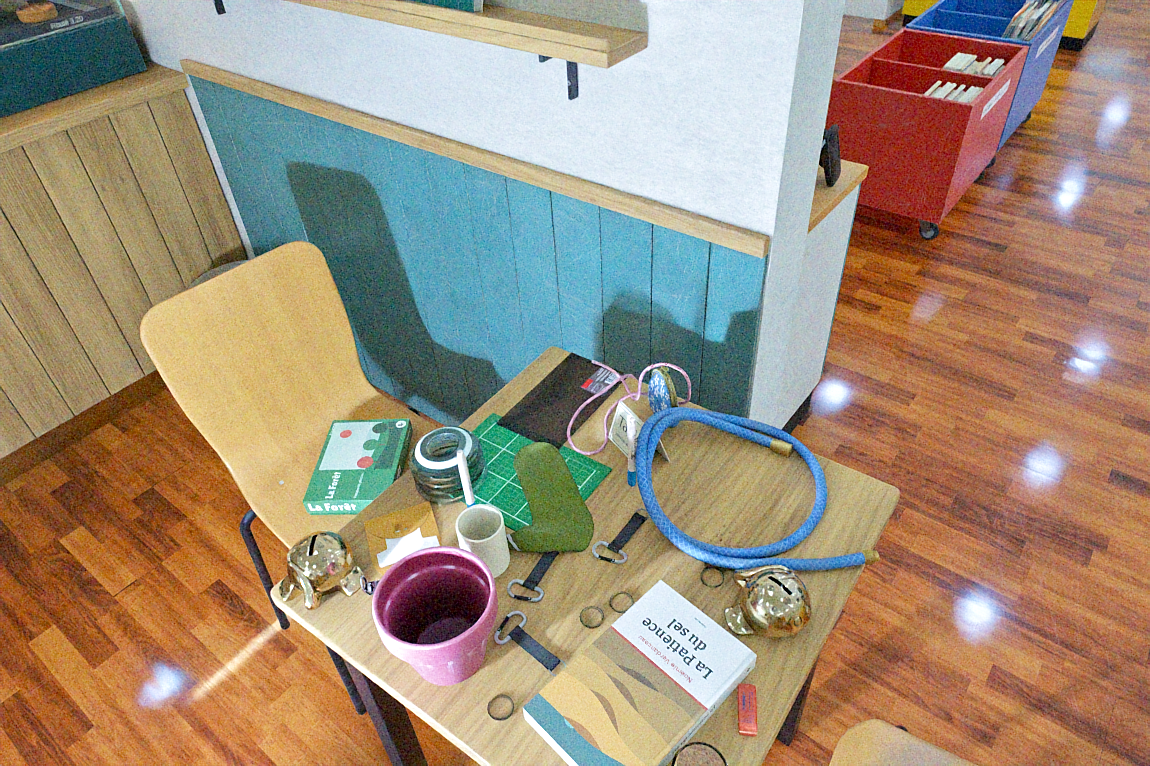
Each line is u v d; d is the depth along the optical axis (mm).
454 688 940
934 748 1137
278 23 1805
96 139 2120
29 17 2076
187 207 2394
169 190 2330
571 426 1278
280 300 1619
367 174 1891
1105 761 1535
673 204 1368
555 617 1008
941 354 2506
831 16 1132
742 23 1111
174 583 1978
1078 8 4343
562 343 1775
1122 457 2134
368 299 2234
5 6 2177
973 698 1645
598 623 995
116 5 2247
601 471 1194
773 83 1131
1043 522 1982
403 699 936
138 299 2378
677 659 925
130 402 2494
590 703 889
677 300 1470
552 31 1188
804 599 949
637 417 1190
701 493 1154
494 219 1680
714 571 1049
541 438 1256
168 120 2252
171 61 2224
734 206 1290
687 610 974
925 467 2143
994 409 2302
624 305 1570
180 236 2410
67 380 2299
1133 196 3208
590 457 1222
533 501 1152
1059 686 1655
